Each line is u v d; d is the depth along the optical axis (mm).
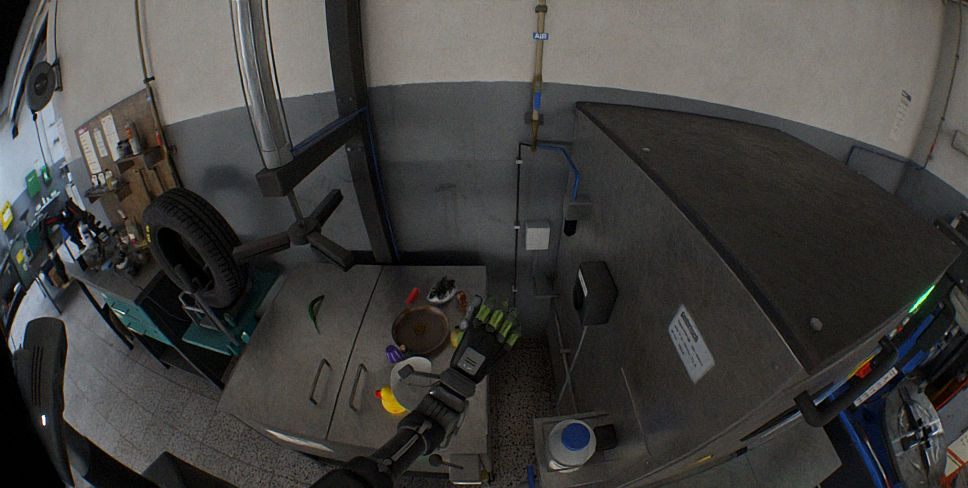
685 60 954
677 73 981
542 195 1218
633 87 1004
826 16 816
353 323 918
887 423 490
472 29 852
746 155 650
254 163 976
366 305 997
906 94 1021
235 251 520
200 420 839
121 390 616
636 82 994
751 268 281
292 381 679
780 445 698
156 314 704
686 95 1031
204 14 600
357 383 697
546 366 1598
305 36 767
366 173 978
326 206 725
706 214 379
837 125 1143
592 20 866
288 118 910
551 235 1335
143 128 711
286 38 753
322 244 582
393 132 1008
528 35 881
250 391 602
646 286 534
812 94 1039
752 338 263
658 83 1000
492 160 1113
